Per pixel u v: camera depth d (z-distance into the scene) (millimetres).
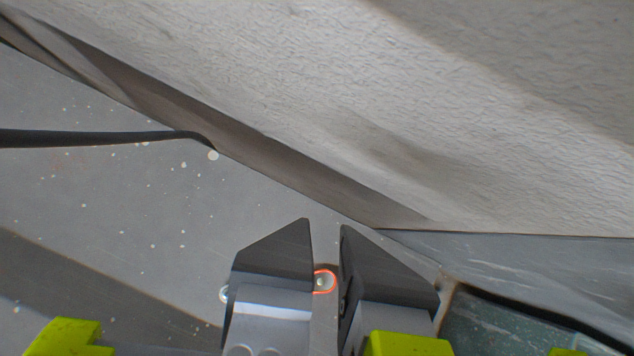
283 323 116
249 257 129
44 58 846
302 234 159
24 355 105
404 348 104
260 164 844
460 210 446
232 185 433
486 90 203
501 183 313
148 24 345
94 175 414
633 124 176
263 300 117
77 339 110
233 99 448
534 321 846
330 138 415
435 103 240
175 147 429
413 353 103
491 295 1200
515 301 1004
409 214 604
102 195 412
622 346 863
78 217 406
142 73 540
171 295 410
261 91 374
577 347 964
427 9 167
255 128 537
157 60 442
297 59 272
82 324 115
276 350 107
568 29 144
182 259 416
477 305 1059
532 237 399
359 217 912
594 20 135
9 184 401
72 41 555
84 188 411
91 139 213
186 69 422
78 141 201
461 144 279
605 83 160
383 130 323
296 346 110
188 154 430
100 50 527
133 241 411
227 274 421
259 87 366
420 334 117
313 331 427
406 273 141
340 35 218
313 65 269
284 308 116
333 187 692
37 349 106
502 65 179
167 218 419
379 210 696
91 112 421
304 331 115
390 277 135
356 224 448
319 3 199
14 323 387
